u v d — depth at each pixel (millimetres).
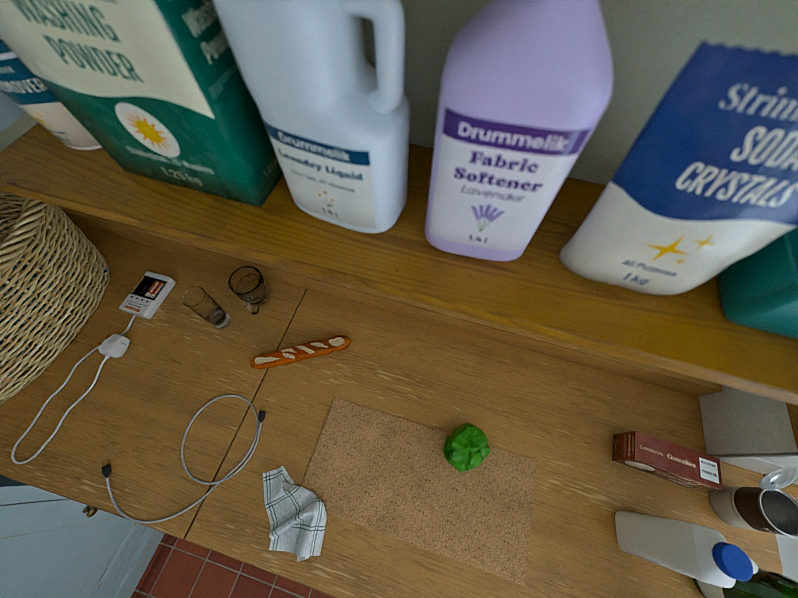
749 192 236
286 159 320
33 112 389
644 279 322
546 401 808
